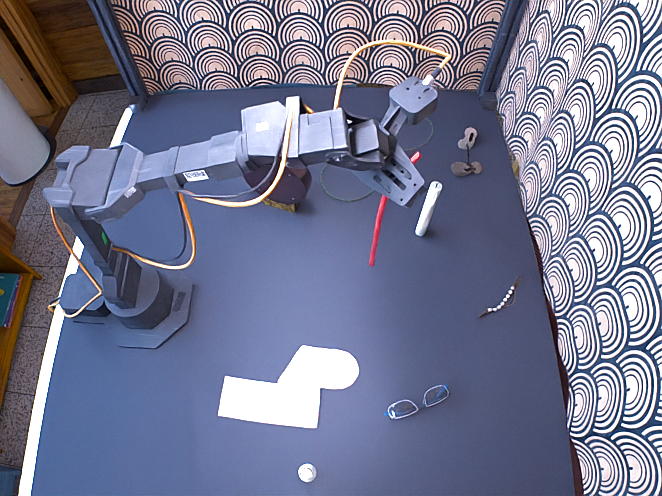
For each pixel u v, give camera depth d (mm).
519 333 792
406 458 684
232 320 812
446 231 909
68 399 726
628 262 572
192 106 1116
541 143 852
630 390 534
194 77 1112
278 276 859
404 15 941
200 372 761
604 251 630
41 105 2117
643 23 476
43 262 1702
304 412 722
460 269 863
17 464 1269
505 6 876
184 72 1098
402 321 809
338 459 686
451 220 923
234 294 840
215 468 676
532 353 771
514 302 825
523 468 666
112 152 475
